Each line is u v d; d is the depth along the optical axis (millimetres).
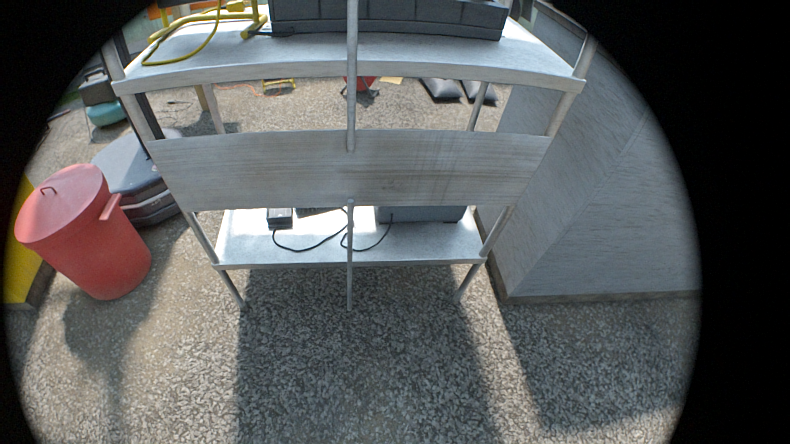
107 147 1337
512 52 517
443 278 1266
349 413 984
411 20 518
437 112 1971
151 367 1047
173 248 1332
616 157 592
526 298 1166
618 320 1170
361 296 1215
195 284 1233
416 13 507
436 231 1003
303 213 1034
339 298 1208
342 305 1192
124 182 1189
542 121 843
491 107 2045
